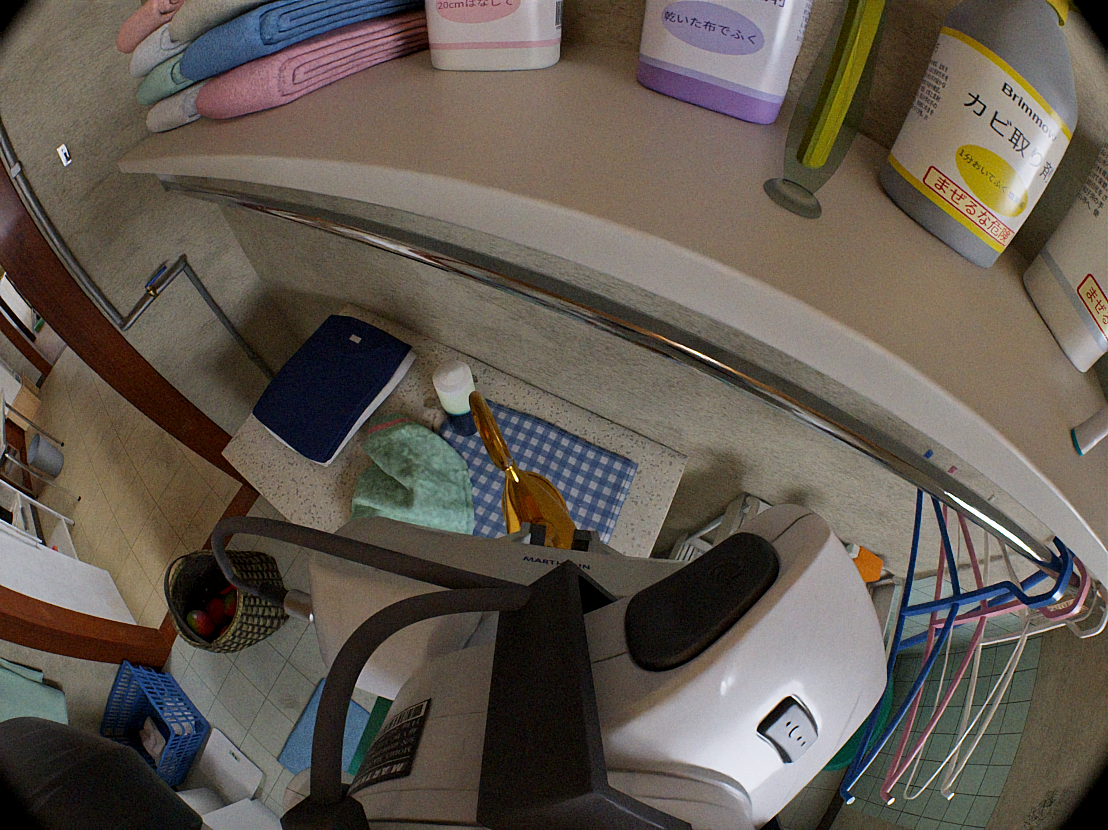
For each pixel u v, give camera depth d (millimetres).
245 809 610
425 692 67
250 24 109
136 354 702
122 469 1364
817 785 831
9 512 626
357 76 193
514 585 76
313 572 113
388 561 73
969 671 609
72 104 214
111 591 961
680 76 144
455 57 168
